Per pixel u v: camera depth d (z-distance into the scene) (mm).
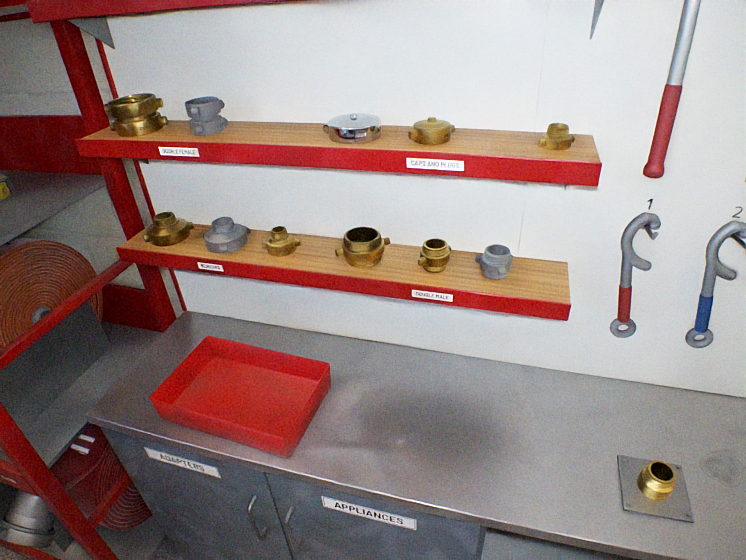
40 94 1127
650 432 948
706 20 665
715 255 824
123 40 958
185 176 1110
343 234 1072
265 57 895
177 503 1213
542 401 1036
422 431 988
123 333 1469
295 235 1100
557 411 1010
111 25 946
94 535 1178
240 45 895
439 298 902
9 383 1106
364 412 1039
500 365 1135
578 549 1126
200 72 950
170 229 1086
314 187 1025
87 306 1313
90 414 1066
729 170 768
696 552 743
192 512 1216
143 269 1280
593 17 695
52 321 1013
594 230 898
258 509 1087
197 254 1051
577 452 923
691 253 865
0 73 1125
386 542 998
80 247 1403
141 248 1089
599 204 867
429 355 1177
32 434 1145
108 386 1278
